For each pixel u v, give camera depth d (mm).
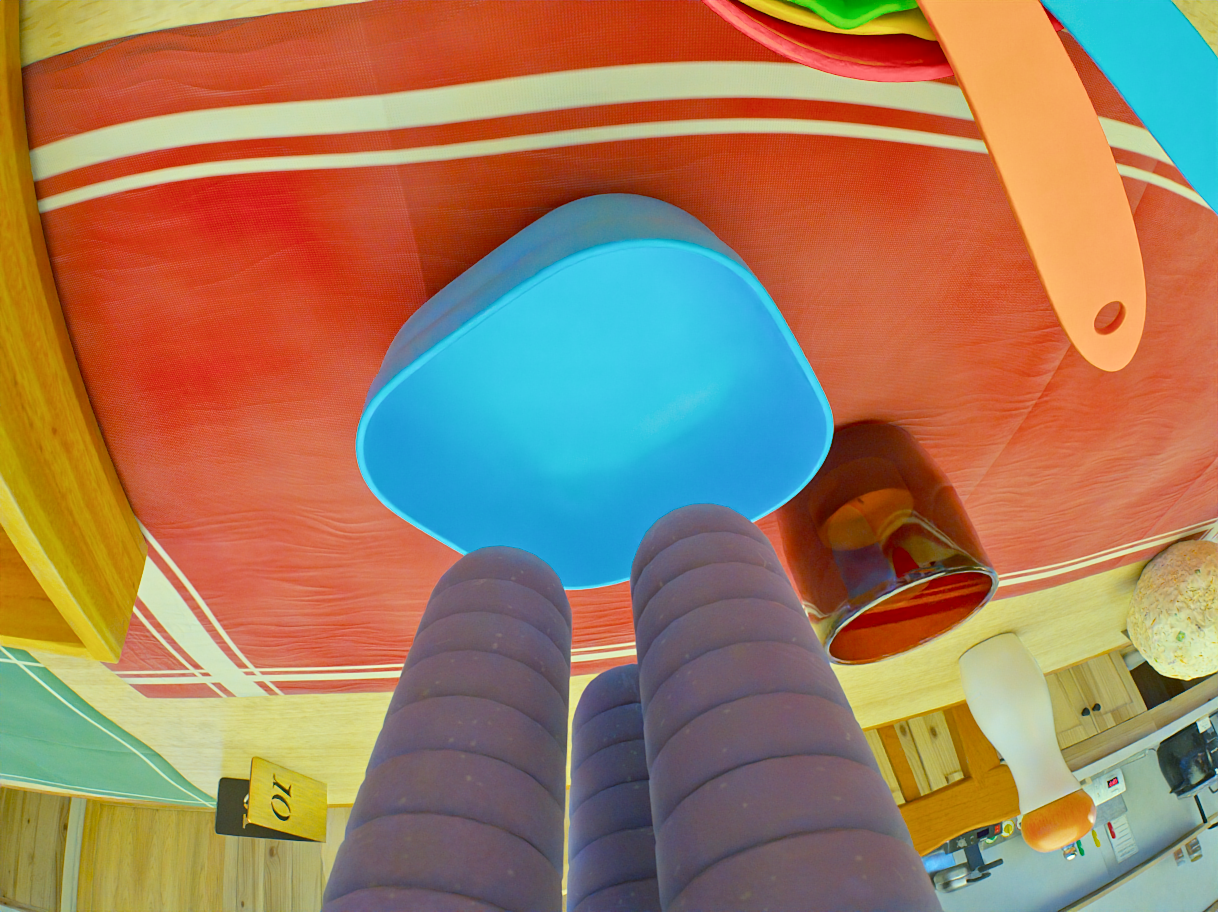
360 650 293
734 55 123
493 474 187
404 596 261
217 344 155
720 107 132
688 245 108
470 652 54
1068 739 1949
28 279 111
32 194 105
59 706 317
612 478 202
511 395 180
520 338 166
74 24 86
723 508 71
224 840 2352
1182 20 68
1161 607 378
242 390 168
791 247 163
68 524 143
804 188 150
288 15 100
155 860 2240
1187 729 2062
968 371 210
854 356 197
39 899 1861
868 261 169
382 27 107
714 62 123
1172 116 83
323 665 301
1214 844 2026
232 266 139
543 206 145
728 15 75
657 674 50
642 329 171
